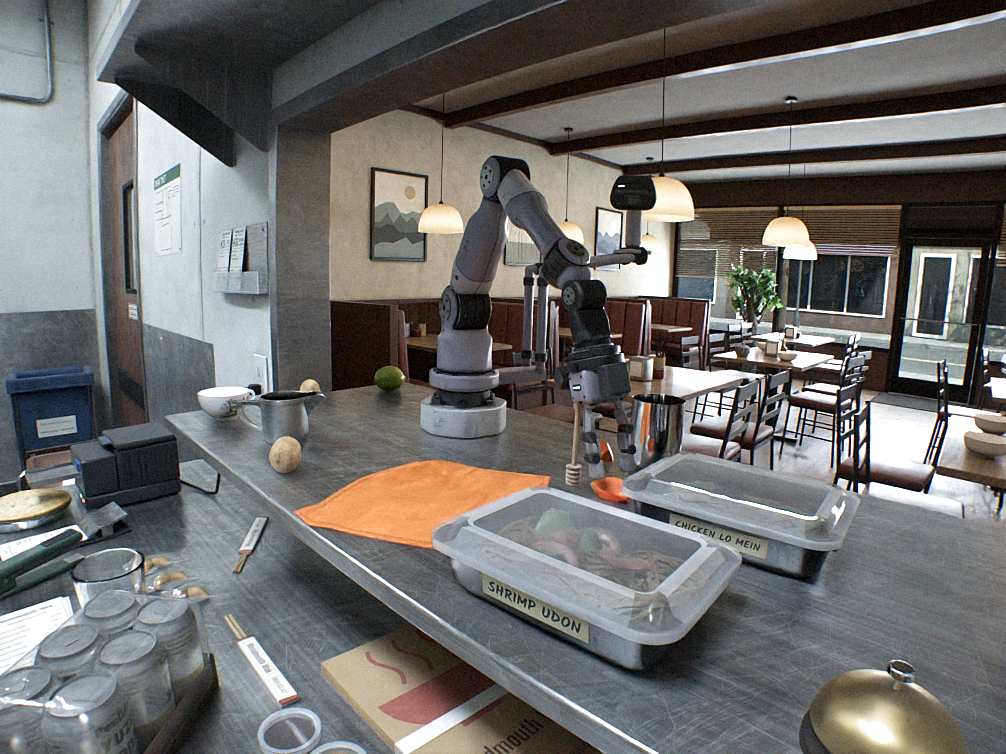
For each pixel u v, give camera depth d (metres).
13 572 0.744
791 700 0.329
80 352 3.076
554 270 0.692
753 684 0.347
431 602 0.448
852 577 0.479
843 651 0.375
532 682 0.357
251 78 1.058
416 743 0.527
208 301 1.472
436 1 0.704
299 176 1.122
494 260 0.874
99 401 3.192
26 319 2.843
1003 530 0.566
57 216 2.878
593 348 0.708
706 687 0.346
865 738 0.252
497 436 0.935
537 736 0.541
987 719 0.305
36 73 2.682
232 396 0.953
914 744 0.242
